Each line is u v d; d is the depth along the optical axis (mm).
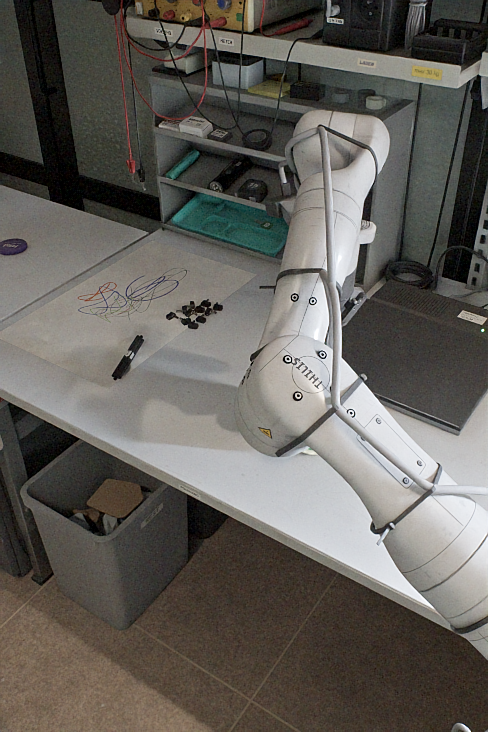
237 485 1101
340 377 594
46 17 1941
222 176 1631
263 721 1537
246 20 1224
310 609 1755
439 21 1139
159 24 1309
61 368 1344
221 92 1488
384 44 1137
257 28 1300
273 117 1611
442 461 1139
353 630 1708
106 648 1677
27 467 1708
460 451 1156
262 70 1506
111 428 1208
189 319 1455
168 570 1783
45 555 1794
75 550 1588
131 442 1180
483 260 1507
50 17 1933
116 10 1373
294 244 711
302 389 597
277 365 601
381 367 1290
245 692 1589
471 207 1535
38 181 2317
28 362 1360
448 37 1140
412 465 601
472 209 1536
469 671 1623
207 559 1877
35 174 2308
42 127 2174
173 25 1293
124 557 1571
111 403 1261
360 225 871
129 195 2112
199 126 1571
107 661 1651
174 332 1435
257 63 1480
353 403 605
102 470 1815
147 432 1200
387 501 590
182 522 1752
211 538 1932
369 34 1142
